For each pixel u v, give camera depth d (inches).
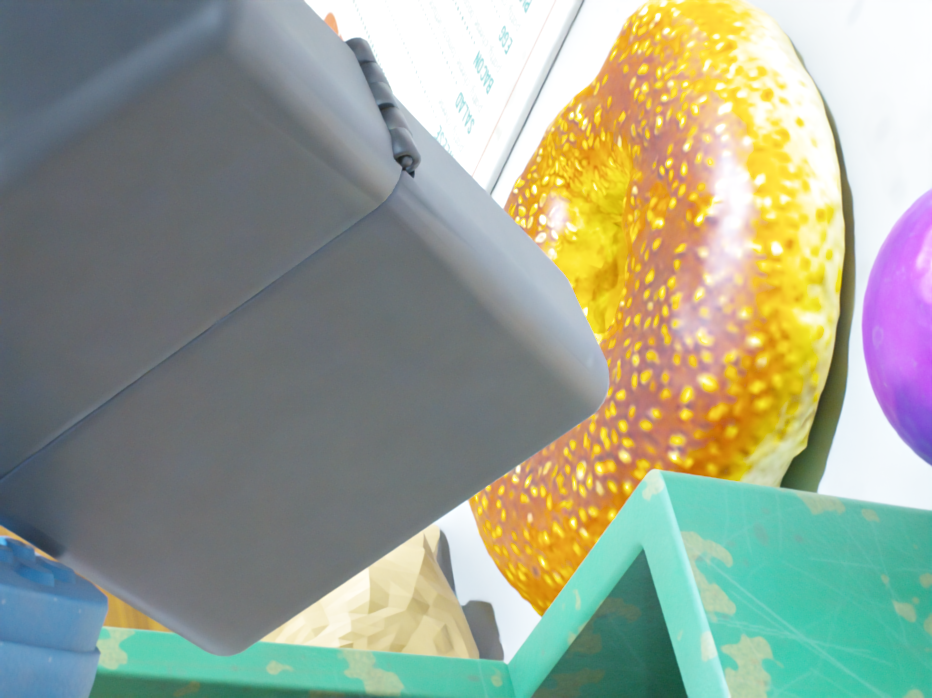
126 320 6.21
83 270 6.01
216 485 6.87
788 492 13.91
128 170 5.81
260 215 6.11
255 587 7.32
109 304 6.14
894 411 13.12
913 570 13.97
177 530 6.96
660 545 13.36
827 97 16.63
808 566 13.58
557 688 14.42
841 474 15.94
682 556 13.19
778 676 12.91
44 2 5.80
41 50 5.74
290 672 13.90
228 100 5.77
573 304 7.32
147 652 13.56
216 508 6.95
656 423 15.97
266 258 6.24
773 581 13.37
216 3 5.62
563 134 17.86
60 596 6.39
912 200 15.66
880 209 15.95
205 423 6.65
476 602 19.99
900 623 13.63
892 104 15.97
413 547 19.03
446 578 20.49
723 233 15.85
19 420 6.34
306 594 7.46
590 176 17.67
